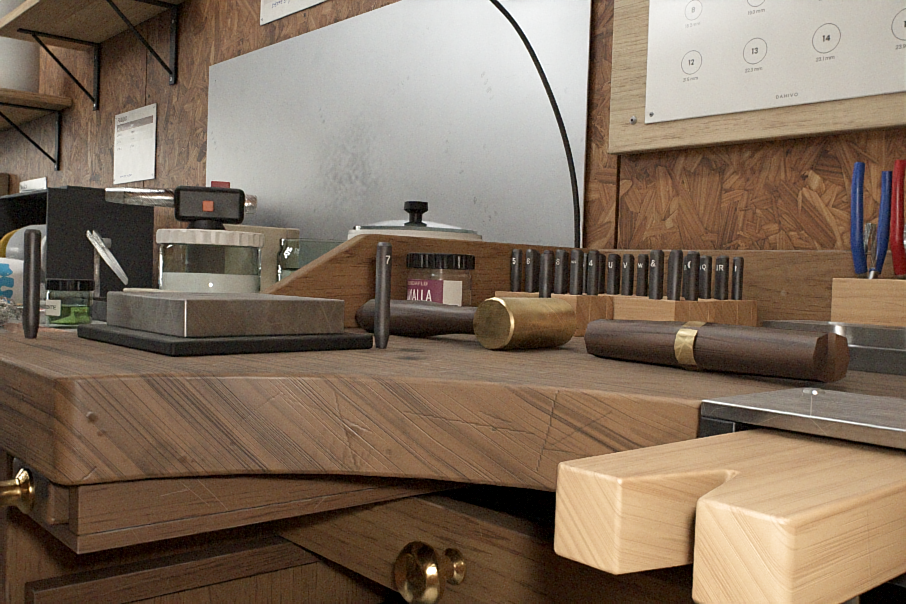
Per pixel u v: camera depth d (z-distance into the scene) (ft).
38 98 6.842
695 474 0.761
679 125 2.675
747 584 0.637
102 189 4.913
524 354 1.683
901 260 1.942
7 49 6.777
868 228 2.041
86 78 6.782
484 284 2.565
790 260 2.398
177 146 5.522
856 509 0.685
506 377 1.292
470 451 1.245
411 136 3.721
